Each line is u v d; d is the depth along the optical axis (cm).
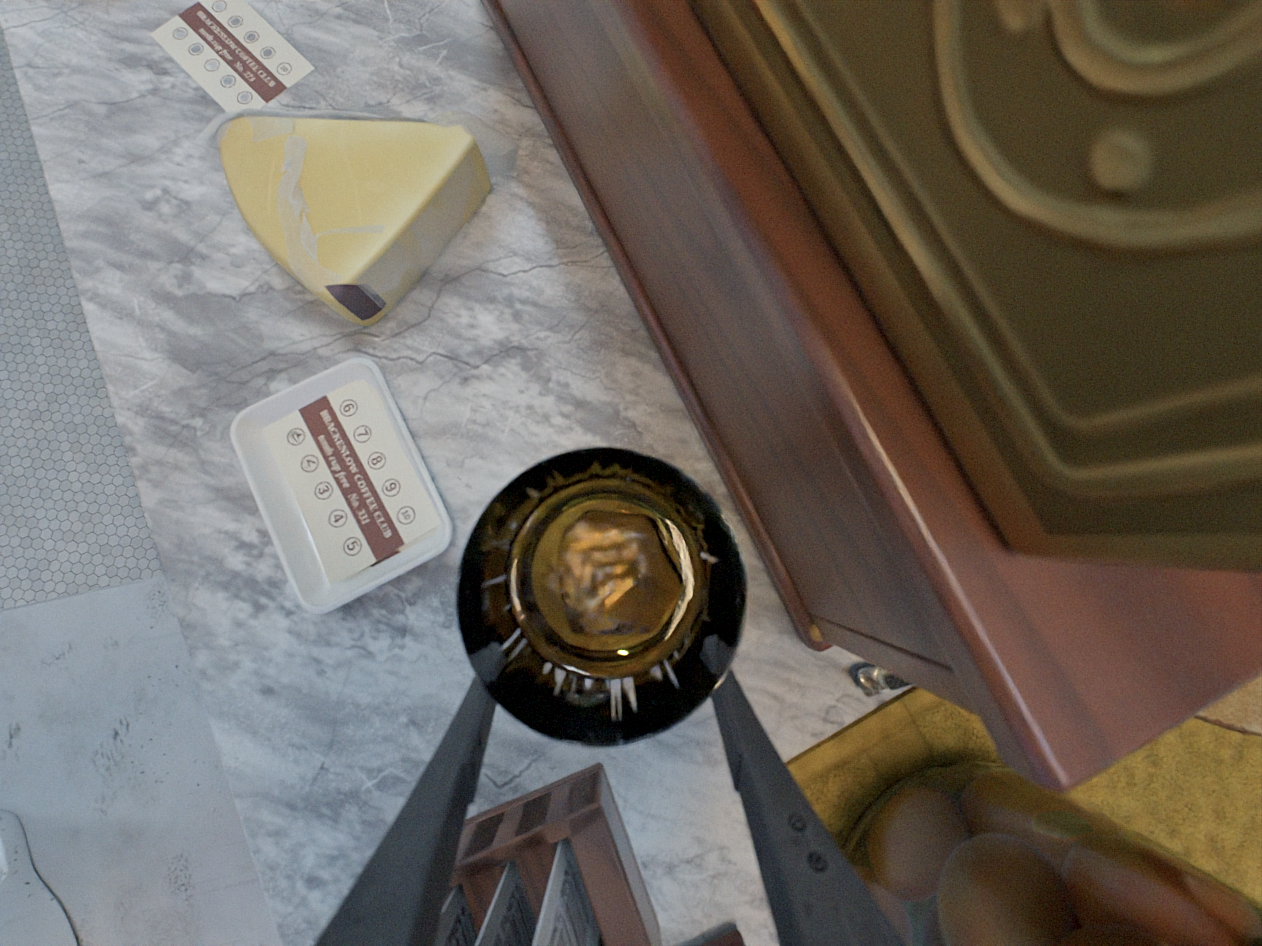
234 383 24.2
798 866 9.3
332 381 23.2
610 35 13.8
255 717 21.6
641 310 24.1
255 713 21.6
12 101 129.2
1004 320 8.0
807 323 11.2
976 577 10.3
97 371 117.3
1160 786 21.8
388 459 23.1
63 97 26.6
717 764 21.8
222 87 26.9
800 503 17.0
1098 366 7.0
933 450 10.7
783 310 11.5
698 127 12.0
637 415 24.5
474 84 27.5
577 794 19.4
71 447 114.1
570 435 24.2
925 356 10.0
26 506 111.5
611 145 19.4
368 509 22.6
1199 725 22.3
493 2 26.6
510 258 25.7
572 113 22.5
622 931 17.5
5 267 121.2
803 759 21.6
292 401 23.1
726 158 11.8
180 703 25.9
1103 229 6.2
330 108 27.0
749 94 11.7
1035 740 9.8
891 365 11.0
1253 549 6.2
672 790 21.6
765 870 10.2
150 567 110.0
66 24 27.4
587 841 18.0
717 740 22.0
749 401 17.4
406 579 22.8
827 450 13.6
